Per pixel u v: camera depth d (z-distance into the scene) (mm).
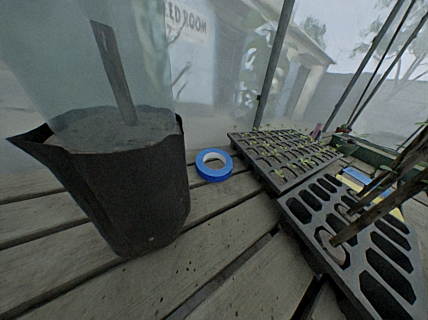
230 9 314
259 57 433
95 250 139
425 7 1099
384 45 1012
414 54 1269
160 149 90
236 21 335
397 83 1382
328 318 131
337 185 290
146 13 242
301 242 195
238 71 413
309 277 158
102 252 139
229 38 347
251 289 138
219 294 130
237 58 389
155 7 244
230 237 180
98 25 72
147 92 306
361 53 856
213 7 293
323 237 155
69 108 250
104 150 77
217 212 222
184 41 294
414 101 1295
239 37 361
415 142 180
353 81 968
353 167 500
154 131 107
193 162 315
